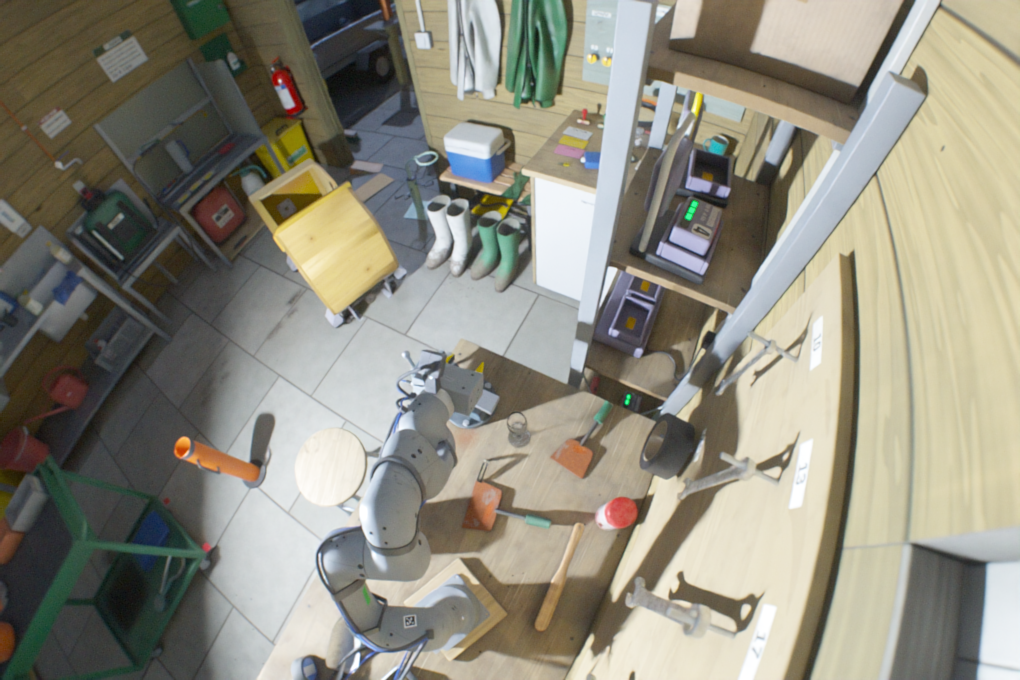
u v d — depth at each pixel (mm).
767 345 365
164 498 1743
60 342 1842
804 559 213
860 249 318
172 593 1365
